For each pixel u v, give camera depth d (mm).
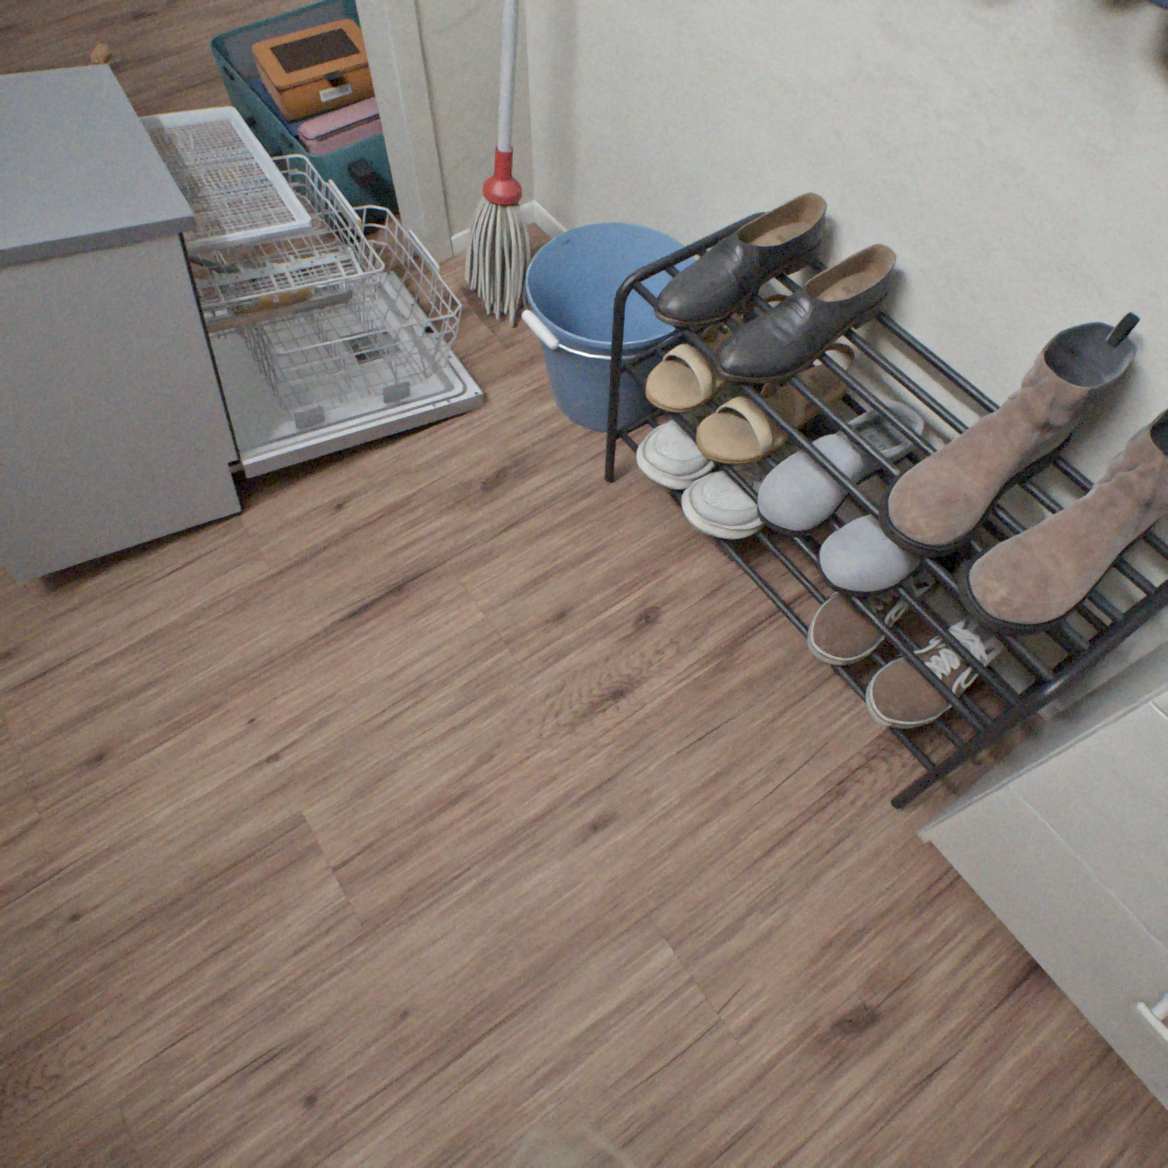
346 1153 921
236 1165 913
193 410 1139
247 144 1152
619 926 1043
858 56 893
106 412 1066
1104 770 706
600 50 1261
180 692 1197
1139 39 664
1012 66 762
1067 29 706
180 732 1167
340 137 1662
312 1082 955
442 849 1089
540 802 1121
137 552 1316
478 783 1134
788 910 1053
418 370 1452
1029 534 784
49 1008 990
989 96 795
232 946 1028
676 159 1245
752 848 1092
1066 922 872
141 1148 920
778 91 1013
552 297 1392
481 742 1163
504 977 1013
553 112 1462
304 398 1369
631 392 1331
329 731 1169
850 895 1063
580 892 1063
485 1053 972
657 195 1333
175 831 1098
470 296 1612
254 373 1383
